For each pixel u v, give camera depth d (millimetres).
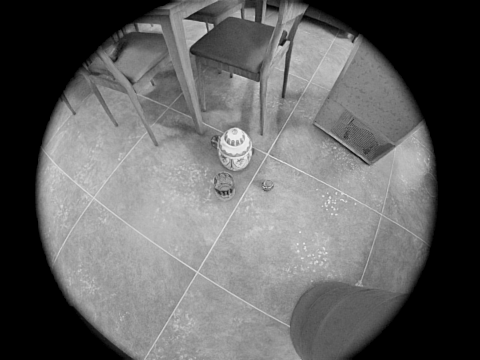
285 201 1010
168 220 971
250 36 811
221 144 877
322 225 967
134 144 1131
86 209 985
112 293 840
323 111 1041
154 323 801
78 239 926
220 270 891
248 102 1246
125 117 1207
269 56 671
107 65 593
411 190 1038
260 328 802
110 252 909
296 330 759
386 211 992
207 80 1321
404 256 903
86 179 1049
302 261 906
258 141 1139
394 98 689
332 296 659
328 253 918
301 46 1498
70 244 915
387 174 1073
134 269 884
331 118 1037
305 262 904
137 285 859
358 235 947
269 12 1744
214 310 829
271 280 876
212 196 1017
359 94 809
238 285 868
